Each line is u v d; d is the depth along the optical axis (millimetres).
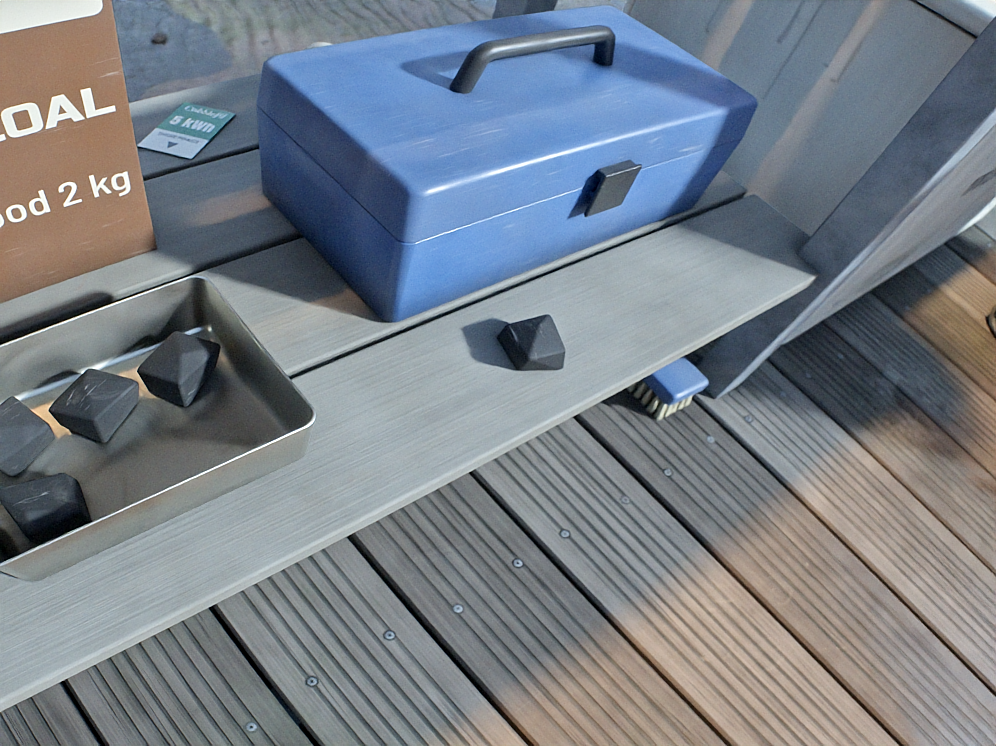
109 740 554
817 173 813
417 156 450
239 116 670
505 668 663
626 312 610
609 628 706
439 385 529
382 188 449
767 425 900
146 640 612
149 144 620
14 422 413
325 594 672
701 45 835
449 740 613
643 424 863
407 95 489
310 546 441
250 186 614
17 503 382
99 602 392
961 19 595
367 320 552
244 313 534
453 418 515
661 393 835
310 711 605
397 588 692
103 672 587
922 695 717
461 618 685
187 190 597
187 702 588
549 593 717
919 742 684
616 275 634
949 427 968
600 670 678
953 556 836
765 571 776
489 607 697
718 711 672
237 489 452
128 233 519
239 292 544
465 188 451
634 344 590
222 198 599
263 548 433
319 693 616
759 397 925
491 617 691
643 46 607
